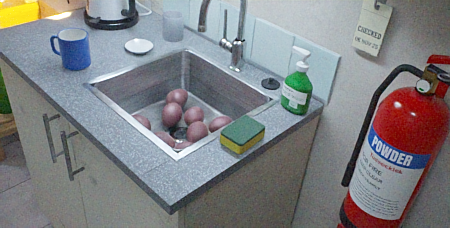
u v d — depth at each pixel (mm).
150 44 1278
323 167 1245
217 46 1336
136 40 1288
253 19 1204
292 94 1049
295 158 1166
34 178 1606
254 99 1167
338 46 1049
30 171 1609
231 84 1212
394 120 829
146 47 1279
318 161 1250
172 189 830
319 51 1085
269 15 1167
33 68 1135
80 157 1133
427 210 1050
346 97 1091
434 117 804
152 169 870
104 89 1134
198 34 1410
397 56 950
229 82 1215
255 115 1053
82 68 1146
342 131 1143
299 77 1026
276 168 1100
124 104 1210
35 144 1407
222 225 1021
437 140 818
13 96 1371
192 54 1289
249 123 974
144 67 1206
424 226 1075
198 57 1274
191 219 892
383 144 863
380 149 873
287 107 1079
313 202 1335
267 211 1200
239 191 1001
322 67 1098
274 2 1138
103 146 919
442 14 849
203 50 1306
